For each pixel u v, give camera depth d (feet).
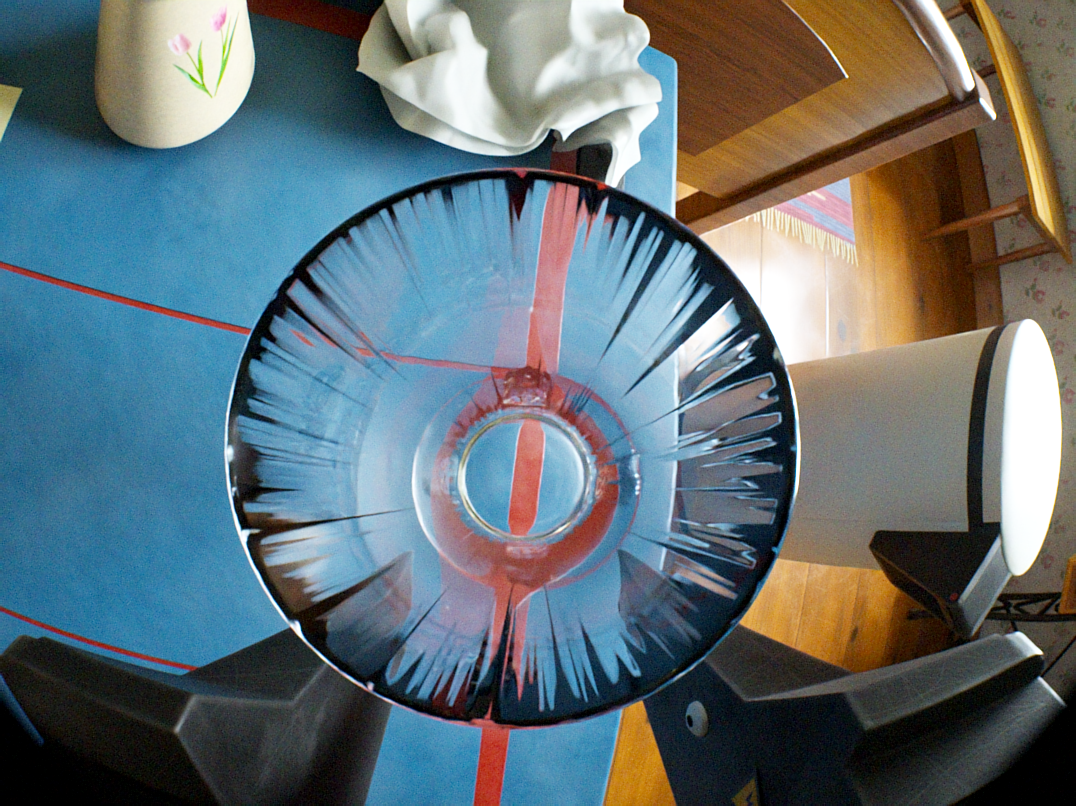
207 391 0.698
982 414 1.572
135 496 0.622
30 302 0.591
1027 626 3.808
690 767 0.229
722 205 2.717
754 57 1.710
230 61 0.636
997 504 1.439
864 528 1.955
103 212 0.663
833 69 1.672
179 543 0.637
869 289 4.425
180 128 0.658
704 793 0.209
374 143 0.865
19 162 0.601
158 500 0.636
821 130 2.028
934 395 1.797
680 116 2.108
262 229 0.769
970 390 1.662
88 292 0.641
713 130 2.161
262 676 0.201
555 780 0.791
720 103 1.986
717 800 0.195
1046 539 4.025
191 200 0.727
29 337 0.584
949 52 1.412
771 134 2.124
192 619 0.618
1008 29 5.333
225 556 0.662
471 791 0.720
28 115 0.612
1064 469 4.089
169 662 0.585
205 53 0.574
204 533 0.656
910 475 1.772
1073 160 4.507
